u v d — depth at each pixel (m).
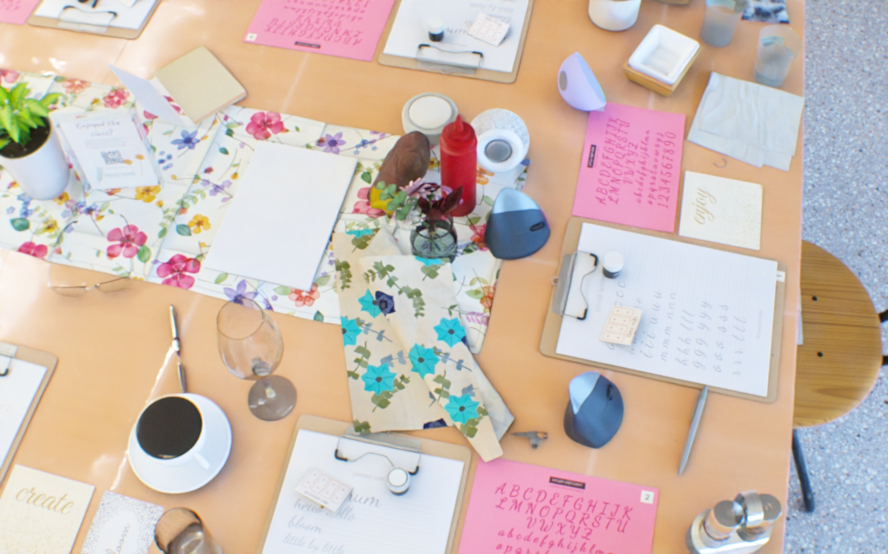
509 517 1.232
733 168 1.539
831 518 1.996
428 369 1.324
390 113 1.598
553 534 1.220
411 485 1.250
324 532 1.216
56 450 1.276
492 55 1.662
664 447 1.285
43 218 1.483
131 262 1.438
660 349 1.358
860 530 1.980
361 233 1.466
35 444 1.280
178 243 1.458
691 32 1.706
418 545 1.207
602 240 1.456
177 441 1.213
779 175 1.533
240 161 1.542
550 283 1.422
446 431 1.298
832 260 1.832
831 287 1.800
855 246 2.373
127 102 1.612
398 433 1.292
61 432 1.290
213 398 1.321
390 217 1.475
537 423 1.304
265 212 1.481
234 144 1.562
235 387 1.331
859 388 1.685
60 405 1.312
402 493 1.235
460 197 1.333
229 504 1.240
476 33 1.686
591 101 1.543
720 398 1.323
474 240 1.461
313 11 1.729
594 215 1.486
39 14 1.730
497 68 1.645
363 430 1.290
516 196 1.426
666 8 1.739
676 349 1.358
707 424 1.302
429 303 1.387
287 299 1.405
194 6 1.742
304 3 1.740
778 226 1.479
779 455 1.277
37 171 1.425
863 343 1.735
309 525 1.220
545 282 1.423
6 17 1.735
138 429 1.221
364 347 1.363
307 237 1.456
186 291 1.413
